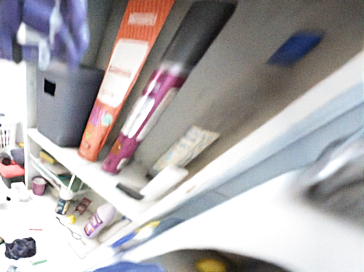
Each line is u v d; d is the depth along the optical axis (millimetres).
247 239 118
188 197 237
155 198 307
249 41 217
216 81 256
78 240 596
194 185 187
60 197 568
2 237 538
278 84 214
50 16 136
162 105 228
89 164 380
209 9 154
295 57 177
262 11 201
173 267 270
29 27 144
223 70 245
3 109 951
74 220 635
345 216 87
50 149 416
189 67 191
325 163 90
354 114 187
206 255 299
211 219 139
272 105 224
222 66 244
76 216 680
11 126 864
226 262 295
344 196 83
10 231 598
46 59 165
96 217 492
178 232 170
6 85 850
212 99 268
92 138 340
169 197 217
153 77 211
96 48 376
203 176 176
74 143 419
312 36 164
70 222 638
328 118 173
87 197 689
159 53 296
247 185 284
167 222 348
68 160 377
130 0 211
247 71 229
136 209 291
